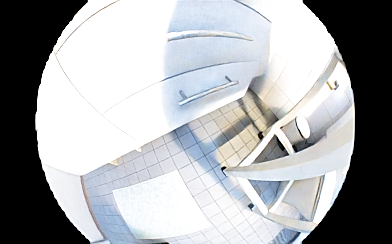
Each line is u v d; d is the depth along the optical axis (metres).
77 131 0.099
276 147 0.565
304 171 0.053
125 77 0.123
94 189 0.327
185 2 0.058
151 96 0.194
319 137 0.256
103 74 0.089
